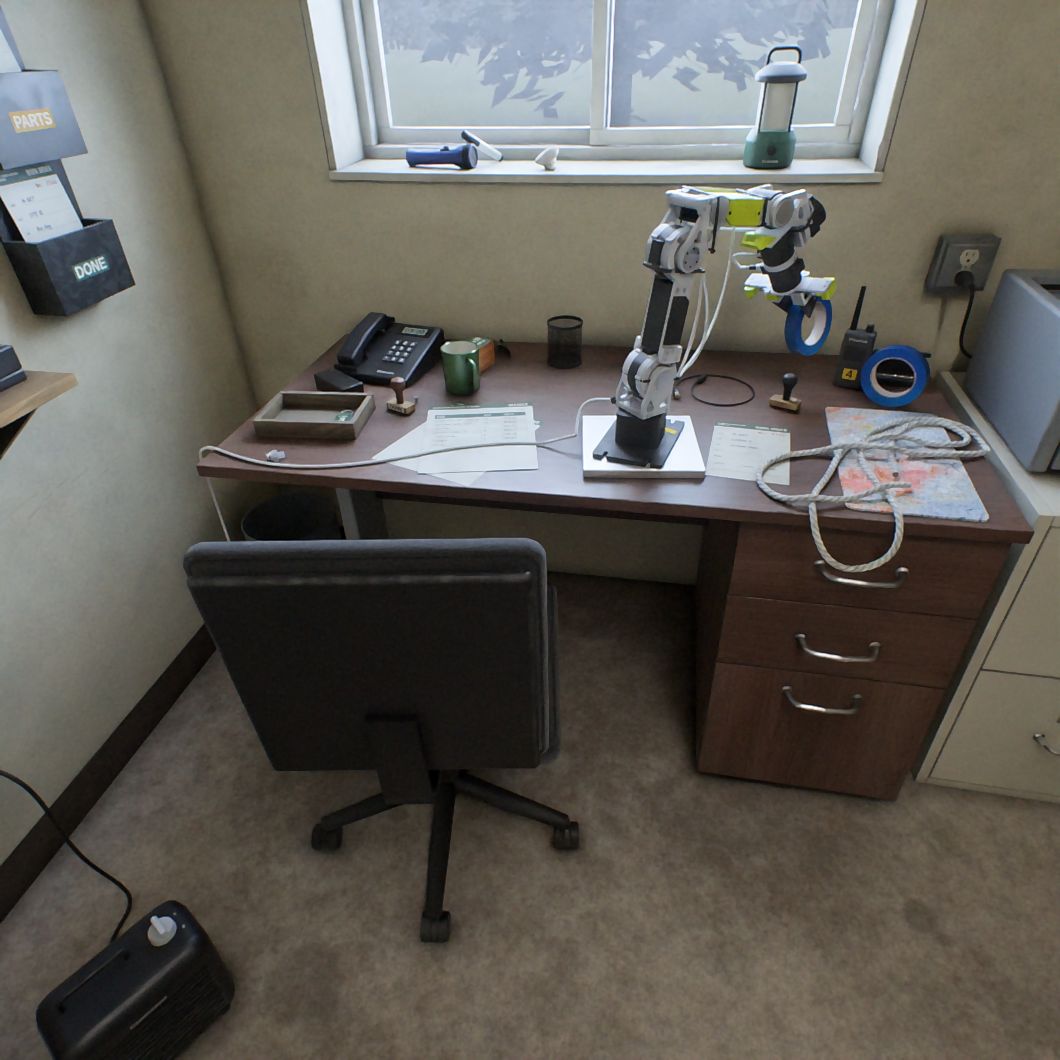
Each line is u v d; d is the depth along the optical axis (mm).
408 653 891
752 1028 1210
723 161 1633
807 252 1571
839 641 1297
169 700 1798
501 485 1230
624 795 1569
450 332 1828
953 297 1572
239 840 1506
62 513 1431
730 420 1412
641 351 1223
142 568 1664
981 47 1331
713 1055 1181
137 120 1544
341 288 1815
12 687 1358
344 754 1038
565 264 1678
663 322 1177
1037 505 1195
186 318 1739
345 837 1504
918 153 1436
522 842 1484
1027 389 1291
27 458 1343
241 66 1570
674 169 1567
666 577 2153
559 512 1879
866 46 1503
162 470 1700
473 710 968
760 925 1343
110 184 1484
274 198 1717
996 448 1353
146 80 1562
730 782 1590
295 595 825
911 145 1430
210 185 1729
